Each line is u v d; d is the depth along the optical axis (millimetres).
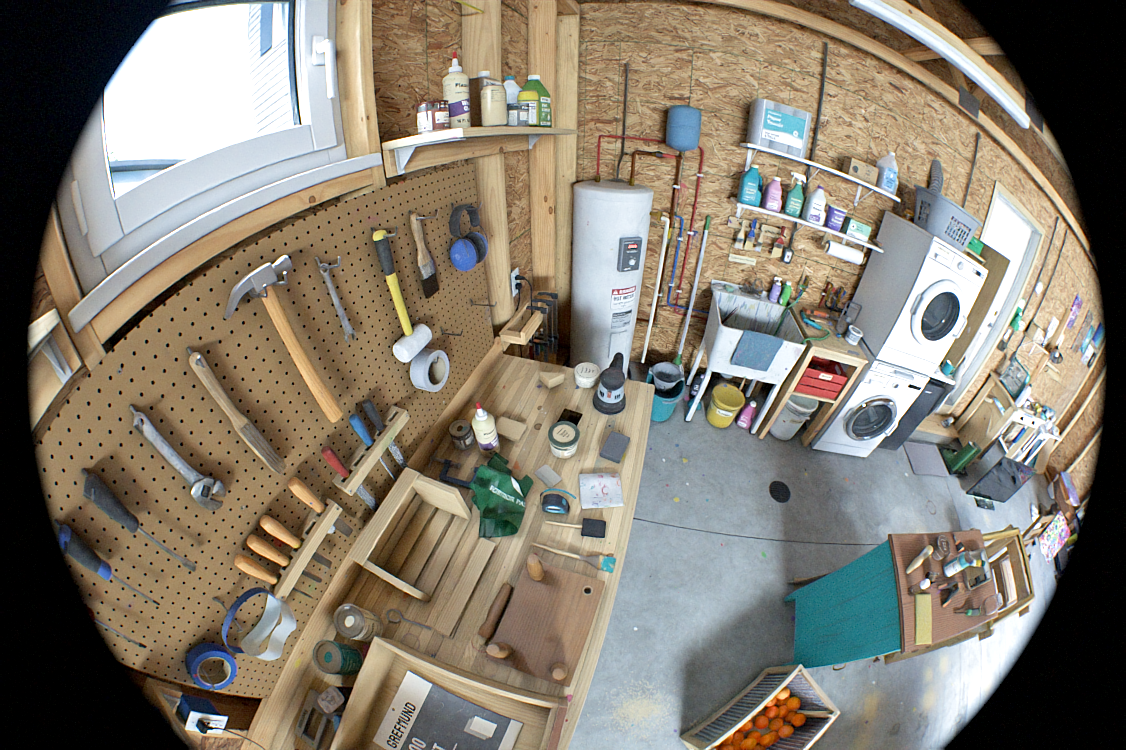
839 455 1930
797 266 1832
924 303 1055
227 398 313
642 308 2442
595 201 1552
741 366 1784
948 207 781
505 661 518
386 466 717
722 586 1348
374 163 524
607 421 1119
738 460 1983
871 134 1081
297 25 236
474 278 1033
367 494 653
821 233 1629
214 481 286
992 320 1245
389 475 774
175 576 178
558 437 964
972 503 1239
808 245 1715
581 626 591
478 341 1157
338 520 558
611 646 1156
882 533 1369
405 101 660
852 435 1738
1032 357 968
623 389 1130
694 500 1775
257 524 373
